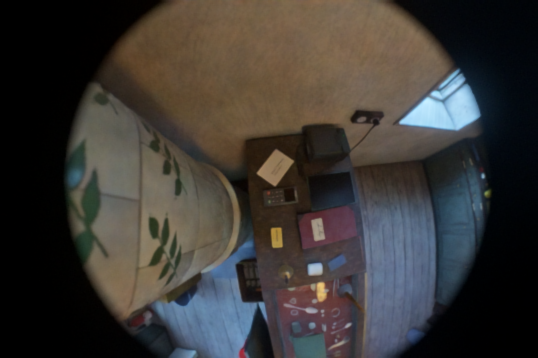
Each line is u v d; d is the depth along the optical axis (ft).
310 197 2.371
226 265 4.825
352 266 2.152
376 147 3.764
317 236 2.197
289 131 2.649
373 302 4.340
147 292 0.646
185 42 0.813
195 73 1.168
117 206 0.477
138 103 1.241
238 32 0.860
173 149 1.268
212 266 2.365
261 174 2.511
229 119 2.065
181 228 1.041
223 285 4.643
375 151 4.085
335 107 2.041
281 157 2.575
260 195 2.436
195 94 1.445
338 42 0.998
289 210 2.381
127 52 0.647
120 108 0.602
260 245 2.260
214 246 1.783
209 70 1.183
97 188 0.371
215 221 1.758
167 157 1.046
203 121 1.976
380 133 2.925
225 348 3.878
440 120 2.509
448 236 3.959
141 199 0.660
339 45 1.030
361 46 1.006
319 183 2.419
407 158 5.233
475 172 2.737
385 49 0.980
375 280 4.580
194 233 1.241
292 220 2.346
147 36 0.617
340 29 0.859
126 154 0.580
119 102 0.633
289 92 1.695
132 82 0.949
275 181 2.484
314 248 2.157
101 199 0.388
